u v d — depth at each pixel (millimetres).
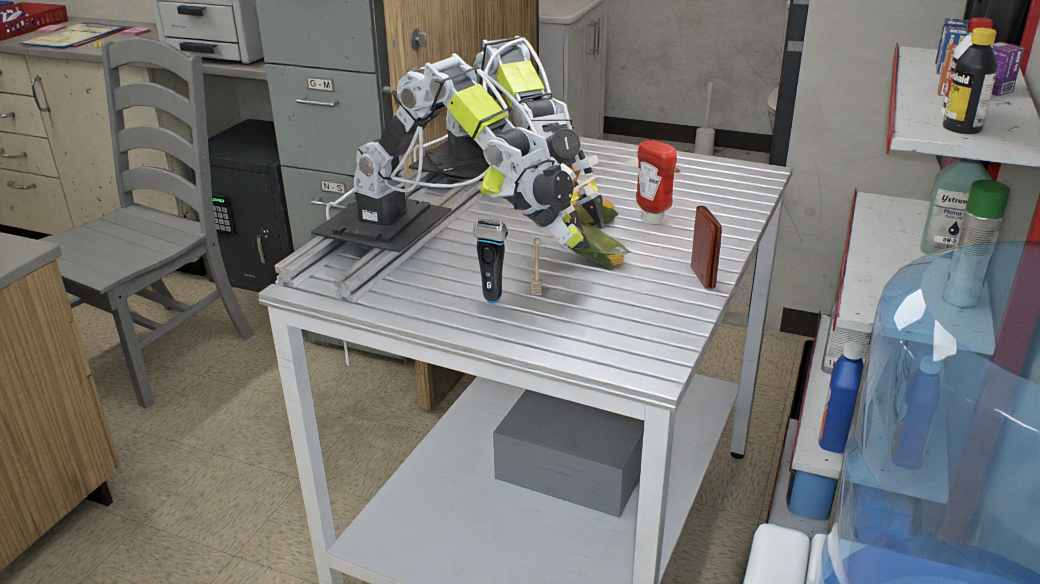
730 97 4508
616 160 2139
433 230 1781
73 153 3378
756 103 4471
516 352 1418
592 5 3904
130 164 3286
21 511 2092
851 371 1722
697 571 2138
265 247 3251
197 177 2734
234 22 2819
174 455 2548
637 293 1576
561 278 1629
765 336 3048
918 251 1817
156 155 3211
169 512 2344
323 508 1865
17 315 1989
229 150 3186
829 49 2574
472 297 1574
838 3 2505
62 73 3198
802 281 2954
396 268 1686
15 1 3718
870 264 1771
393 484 2093
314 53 2468
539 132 1603
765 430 2603
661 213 1814
